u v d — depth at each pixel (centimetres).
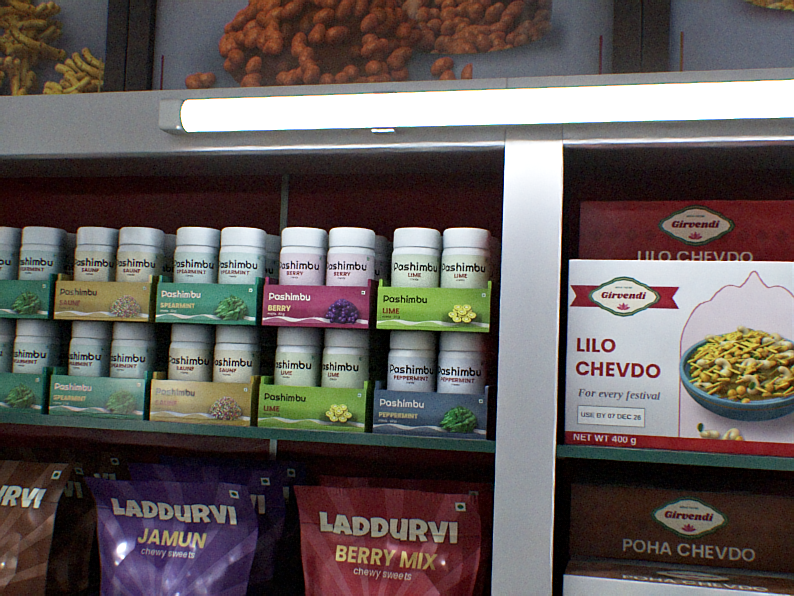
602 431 76.1
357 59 110.8
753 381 73.5
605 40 103.9
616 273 76.7
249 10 114.6
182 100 81.4
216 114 80.1
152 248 89.7
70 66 120.1
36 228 91.8
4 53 122.7
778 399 72.9
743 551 80.7
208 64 115.4
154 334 89.9
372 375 87.8
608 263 76.9
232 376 85.6
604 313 76.7
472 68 107.3
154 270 89.8
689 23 101.9
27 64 121.7
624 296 76.4
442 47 108.4
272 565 94.7
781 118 70.8
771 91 69.4
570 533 84.1
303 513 87.0
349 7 111.5
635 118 72.5
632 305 76.2
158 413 86.5
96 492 91.2
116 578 89.3
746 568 80.5
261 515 95.5
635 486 83.7
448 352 81.4
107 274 90.5
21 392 90.1
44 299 90.3
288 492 102.0
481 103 74.6
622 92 72.0
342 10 111.7
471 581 83.1
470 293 80.3
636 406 75.5
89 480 90.0
